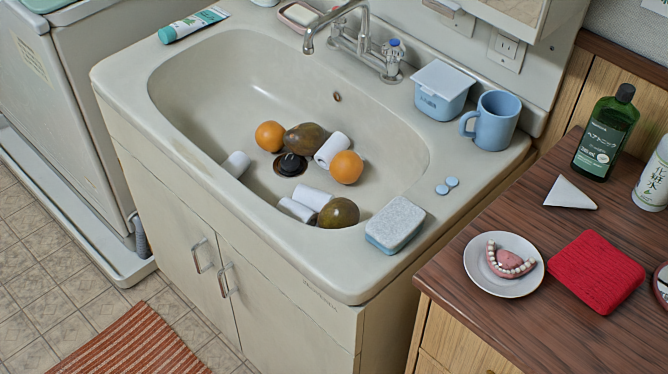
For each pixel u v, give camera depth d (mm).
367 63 1322
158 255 1803
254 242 1164
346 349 1122
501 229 981
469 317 881
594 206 996
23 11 1352
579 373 828
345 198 1207
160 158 1297
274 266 1157
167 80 1372
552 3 880
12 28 1488
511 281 912
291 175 1350
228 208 1121
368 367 1217
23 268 2001
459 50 1229
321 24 1168
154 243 1757
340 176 1293
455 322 941
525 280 909
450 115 1212
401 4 1275
